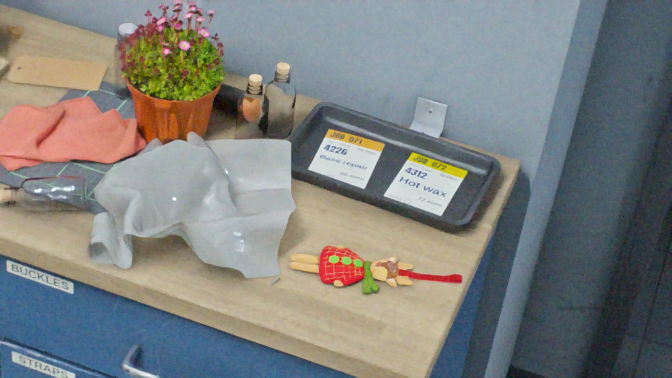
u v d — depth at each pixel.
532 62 1.670
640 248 2.304
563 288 2.425
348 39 1.746
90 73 1.779
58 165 1.626
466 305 1.728
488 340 1.956
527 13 1.633
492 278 1.888
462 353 1.885
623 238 2.317
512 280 1.943
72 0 1.869
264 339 1.468
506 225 1.827
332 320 1.474
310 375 1.493
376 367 1.432
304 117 1.761
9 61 1.789
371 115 1.802
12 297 1.597
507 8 1.639
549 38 1.642
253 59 1.817
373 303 1.502
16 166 1.608
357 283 1.524
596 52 2.133
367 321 1.479
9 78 1.758
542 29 1.639
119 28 1.691
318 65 1.786
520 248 1.901
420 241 1.593
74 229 1.545
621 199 2.273
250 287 1.501
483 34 1.671
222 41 1.819
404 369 1.428
